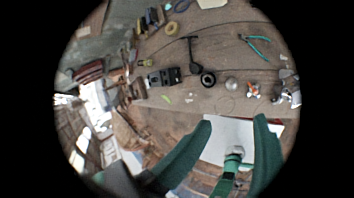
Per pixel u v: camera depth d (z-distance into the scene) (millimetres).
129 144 3523
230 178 209
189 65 271
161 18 227
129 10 184
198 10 152
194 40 236
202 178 2460
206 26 181
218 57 216
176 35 265
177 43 282
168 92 426
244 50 147
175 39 277
